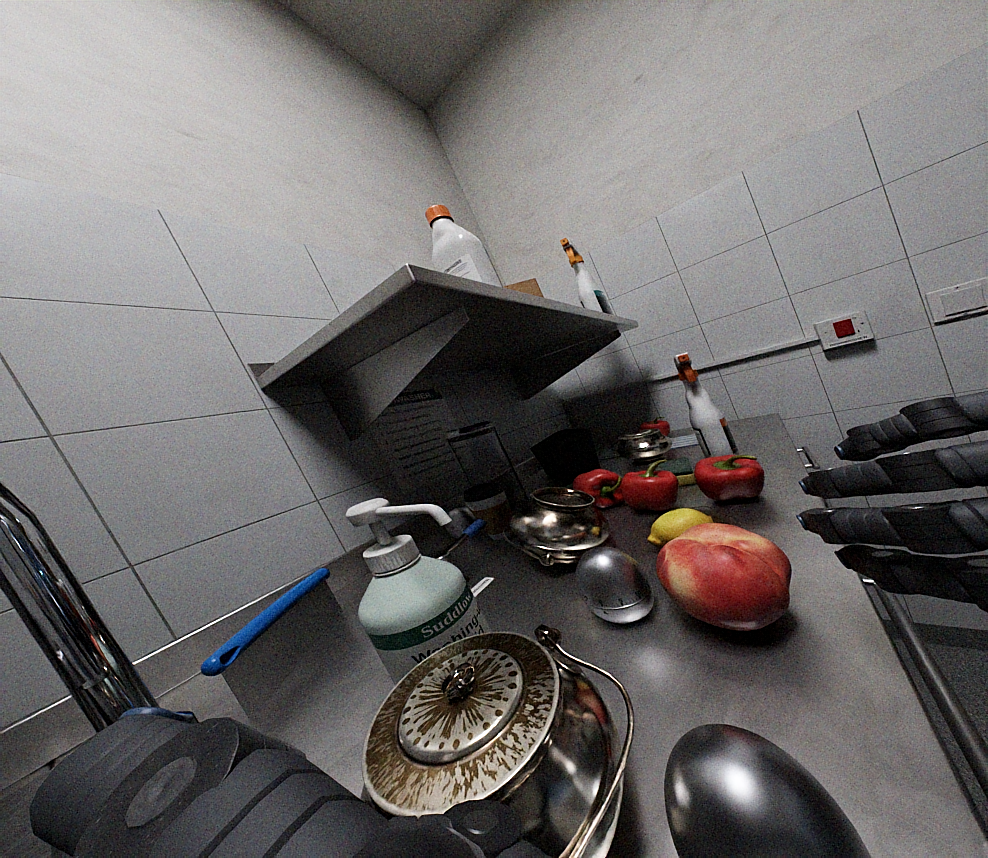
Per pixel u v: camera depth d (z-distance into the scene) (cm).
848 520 17.1
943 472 14.4
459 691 15.6
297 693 29.7
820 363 84.2
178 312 46.6
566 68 91.6
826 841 9.9
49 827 6.3
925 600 88.8
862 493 17.3
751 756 11.5
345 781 20.5
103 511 36.4
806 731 16.8
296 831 5.0
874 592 94.0
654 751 17.7
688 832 11.0
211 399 46.5
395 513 22.8
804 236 78.3
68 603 18.6
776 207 79.1
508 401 99.7
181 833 5.3
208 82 60.4
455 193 113.9
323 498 53.5
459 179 117.6
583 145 95.4
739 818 10.3
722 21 74.4
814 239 77.7
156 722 7.6
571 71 91.3
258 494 47.3
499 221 115.2
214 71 61.9
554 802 12.2
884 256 73.1
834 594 24.9
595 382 115.7
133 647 35.2
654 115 85.4
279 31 76.6
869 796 13.9
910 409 16.2
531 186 106.2
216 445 45.4
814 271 79.4
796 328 84.3
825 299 80.0
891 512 15.1
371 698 26.7
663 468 59.2
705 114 80.6
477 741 13.2
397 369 46.9
